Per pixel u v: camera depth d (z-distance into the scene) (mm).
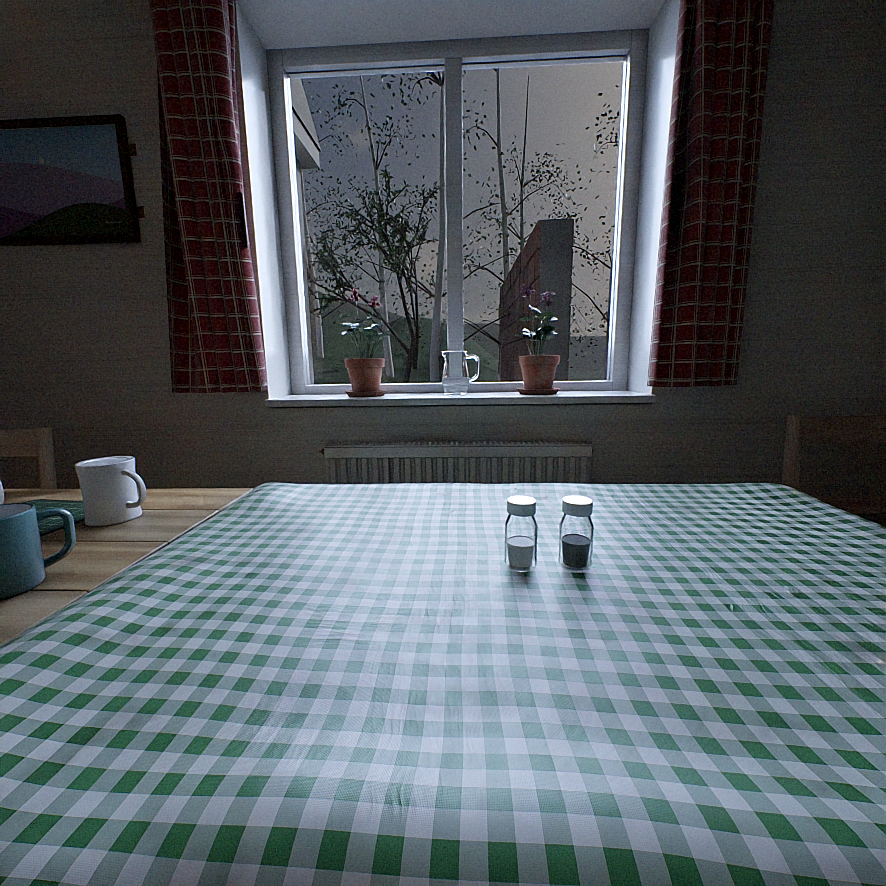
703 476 1333
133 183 1261
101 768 281
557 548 601
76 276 1320
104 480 710
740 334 1183
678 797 246
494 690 342
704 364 1163
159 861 221
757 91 1045
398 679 355
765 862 212
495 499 817
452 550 600
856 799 245
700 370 1166
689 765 272
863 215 1184
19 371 1383
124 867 220
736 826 228
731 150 1066
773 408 1287
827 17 1107
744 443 1309
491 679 354
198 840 228
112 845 231
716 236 1102
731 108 1054
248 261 1202
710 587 492
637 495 828
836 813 235
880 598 464
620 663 370
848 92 1134
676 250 1141
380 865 215
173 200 1197
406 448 1271
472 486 870
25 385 1390
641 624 425
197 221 1160
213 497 870
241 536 661
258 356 1255
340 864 216
